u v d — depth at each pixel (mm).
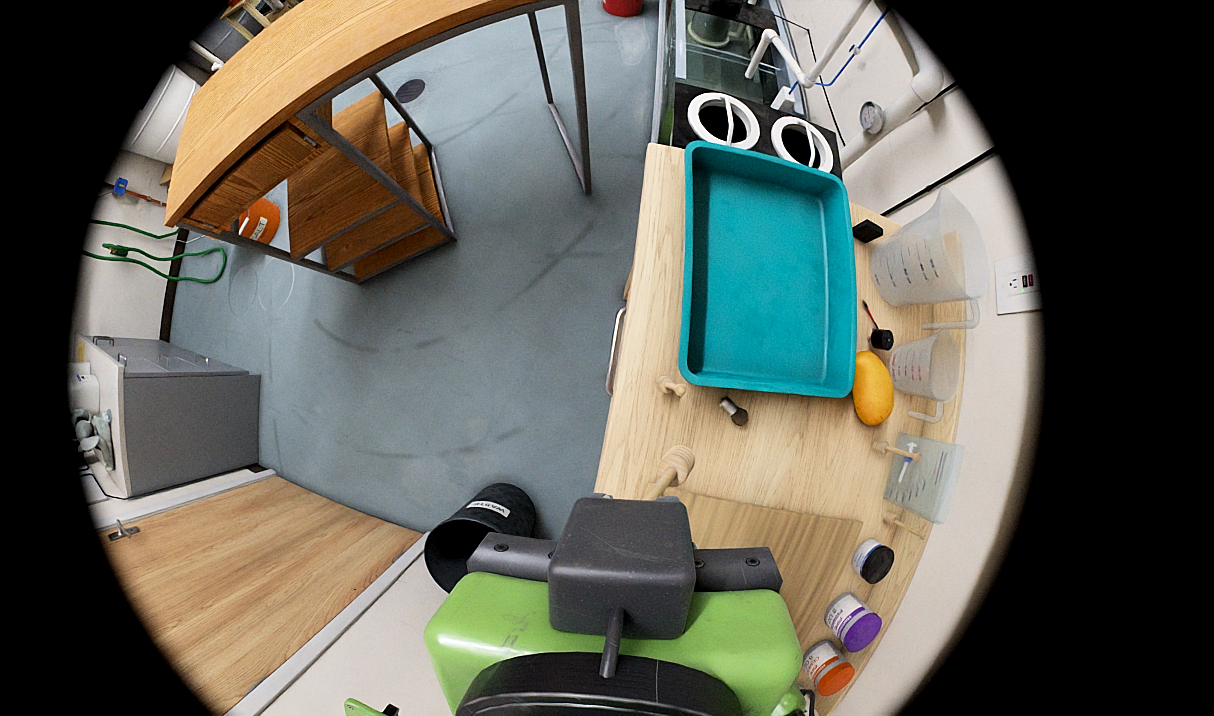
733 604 79
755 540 458
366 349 1481
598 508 98
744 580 88
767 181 456
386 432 1472
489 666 68
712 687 54
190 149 504
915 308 437
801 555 449
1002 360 266
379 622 828
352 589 938
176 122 937
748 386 415
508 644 72
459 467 1440
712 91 472
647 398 486
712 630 71
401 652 736
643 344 487
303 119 524
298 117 511
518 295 1416
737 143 463
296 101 469
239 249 1581
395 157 1204
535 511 1411
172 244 1539
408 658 722
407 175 1198
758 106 465
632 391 488
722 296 472
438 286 1448
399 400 1465
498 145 1425
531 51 1413
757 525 458
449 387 1443
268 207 1442
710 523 465
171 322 1672
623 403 489
